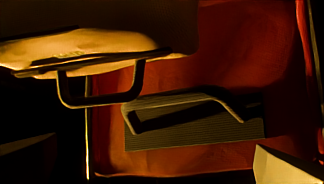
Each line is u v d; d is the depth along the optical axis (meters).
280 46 0.368
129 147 0.424
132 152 0.424
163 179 2.869
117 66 0.353
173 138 0.400
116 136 0.439
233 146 0.373
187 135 0.393
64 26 0.283
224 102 0.346
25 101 2.231
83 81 3.322
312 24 0.356
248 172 0.801
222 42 0.398
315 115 0.343
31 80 2.804
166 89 0.417
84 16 0.276
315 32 0.353
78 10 0.279
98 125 0.456
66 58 0.329
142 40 0.287
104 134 0.449
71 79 3.190
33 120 2.366
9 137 2.564
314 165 0.112
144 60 0.336
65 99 0.349
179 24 0.285
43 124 2.845
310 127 0.344
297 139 0.346
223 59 0.395
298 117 0.349
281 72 0.363
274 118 0.358
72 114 3.140
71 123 3.113
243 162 0.367
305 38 0.358
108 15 0.269
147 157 0.415
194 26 0.324
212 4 0.410
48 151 0.132
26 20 0.291
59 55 0.322
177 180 2.815
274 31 0.375
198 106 0.393
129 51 0.310
